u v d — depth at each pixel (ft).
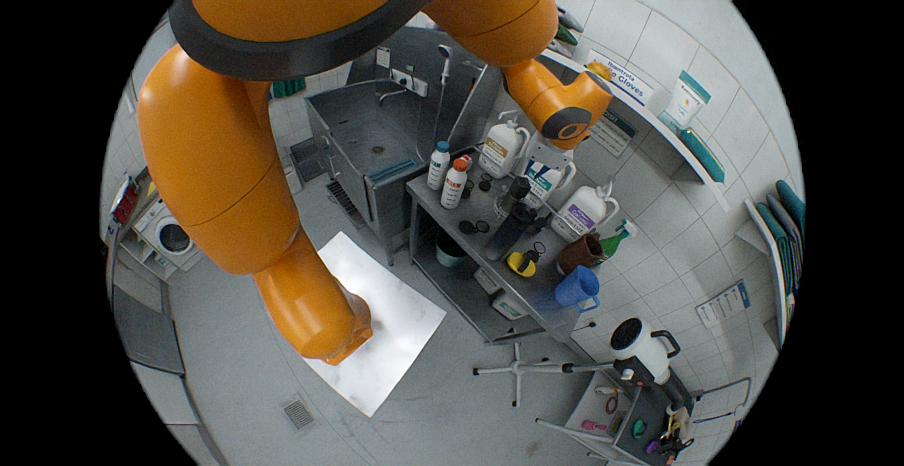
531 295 2.124
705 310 1.350
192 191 0.168
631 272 2.457
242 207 0.292
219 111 0.166
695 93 0.747
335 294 0.706
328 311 0.623
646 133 1.591
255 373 2.372
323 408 2.545
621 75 1.135
